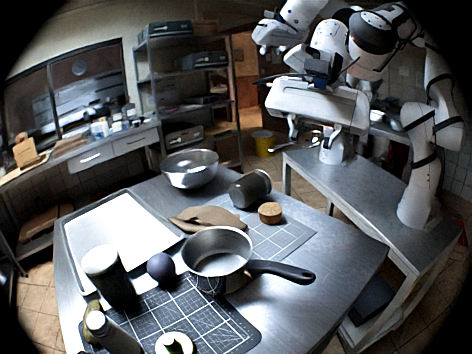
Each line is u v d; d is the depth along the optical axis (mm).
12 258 1288
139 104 2317
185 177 691
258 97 6629
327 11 437
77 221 643
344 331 836
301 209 614
